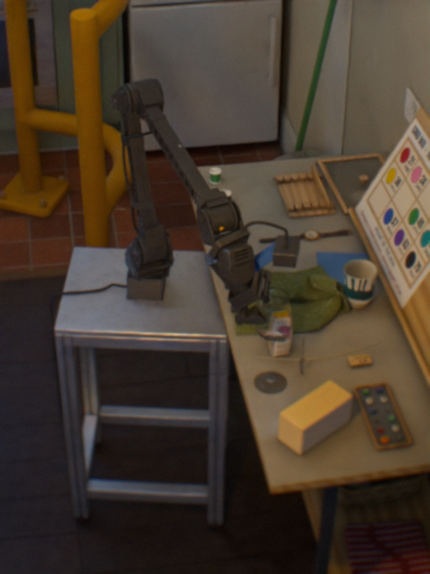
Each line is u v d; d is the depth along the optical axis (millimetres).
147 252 2680
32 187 4382
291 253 2230
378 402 2379
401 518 2770
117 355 3650
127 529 3010
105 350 3671
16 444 3290
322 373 2470
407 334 2548
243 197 3082
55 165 4658
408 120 3098
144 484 2982
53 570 2878
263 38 4509
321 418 2247
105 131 4106
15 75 4144
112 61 4530
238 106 4642
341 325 2614
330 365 2493
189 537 2987
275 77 4603
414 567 2612
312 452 2260
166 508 3080
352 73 3664
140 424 3231
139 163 2654
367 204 2943
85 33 3356
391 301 2656
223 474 2903
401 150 2885
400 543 2685
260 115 4679
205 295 2800
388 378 2452
